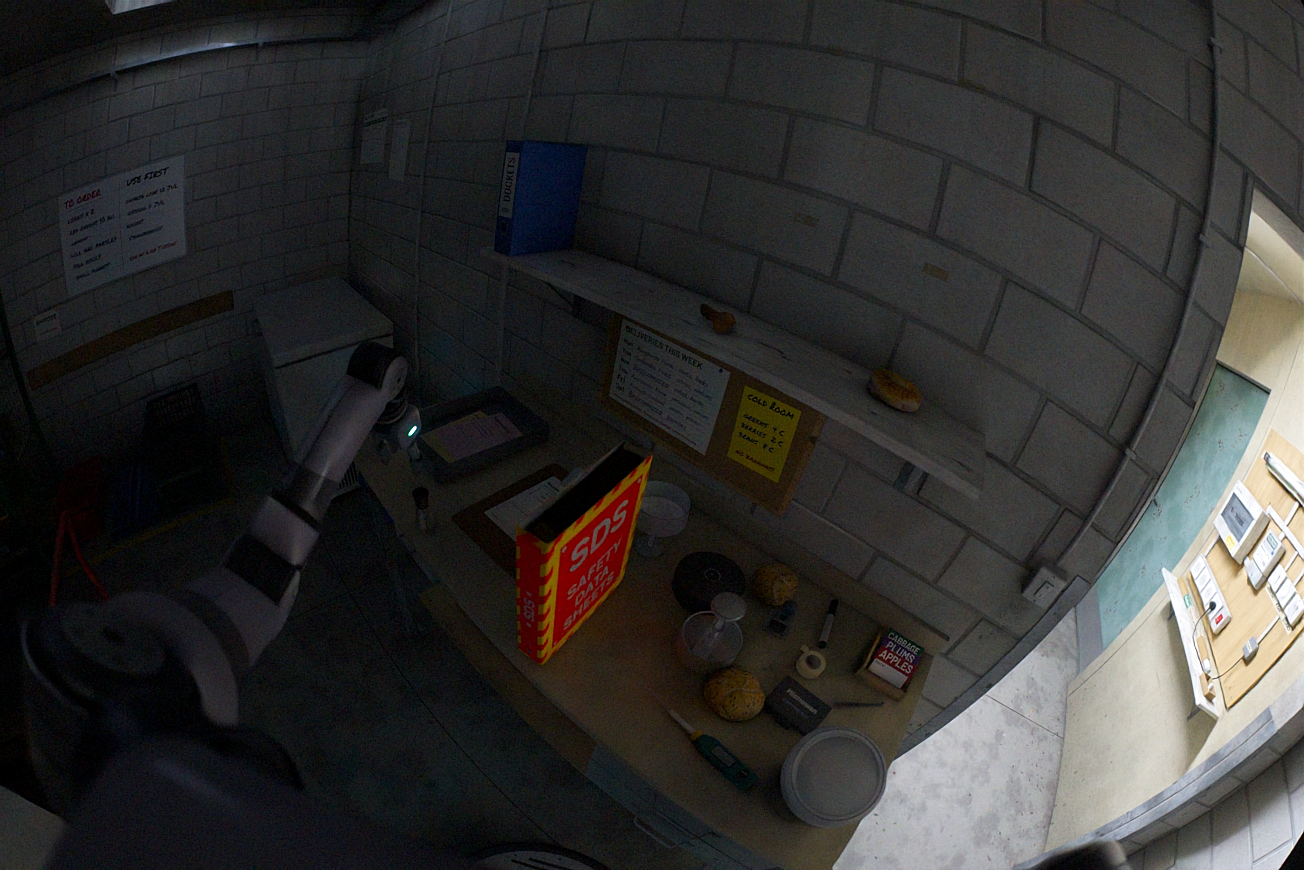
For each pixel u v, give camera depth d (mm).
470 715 1335
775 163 764
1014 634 649
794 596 923
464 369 1738
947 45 444
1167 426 360
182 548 1435
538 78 1060
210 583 229
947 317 646
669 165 914
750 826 485
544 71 1042
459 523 953
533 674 694
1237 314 654
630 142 955
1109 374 443
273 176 1793
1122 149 295
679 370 1049
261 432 2316
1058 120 368
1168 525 1164
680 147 880
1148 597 1111
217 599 214
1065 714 1249
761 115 740
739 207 846
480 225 1420
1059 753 1055
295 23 1307
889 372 681
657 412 1130
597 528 669
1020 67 370
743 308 917
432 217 1627
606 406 1243
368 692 1287
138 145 976
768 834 470
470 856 735
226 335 1989
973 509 689
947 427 633
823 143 687
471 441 1194
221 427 2162
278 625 317
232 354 2071
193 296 1703
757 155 780
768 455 958
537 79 1064
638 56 849
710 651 735
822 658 764
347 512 2003
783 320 866
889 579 847
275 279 2126
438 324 1793
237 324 2027
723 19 689
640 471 730
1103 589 1664
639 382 1139
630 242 1050
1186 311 283
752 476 1001
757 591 894
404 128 1619
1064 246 450
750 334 798
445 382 1886
